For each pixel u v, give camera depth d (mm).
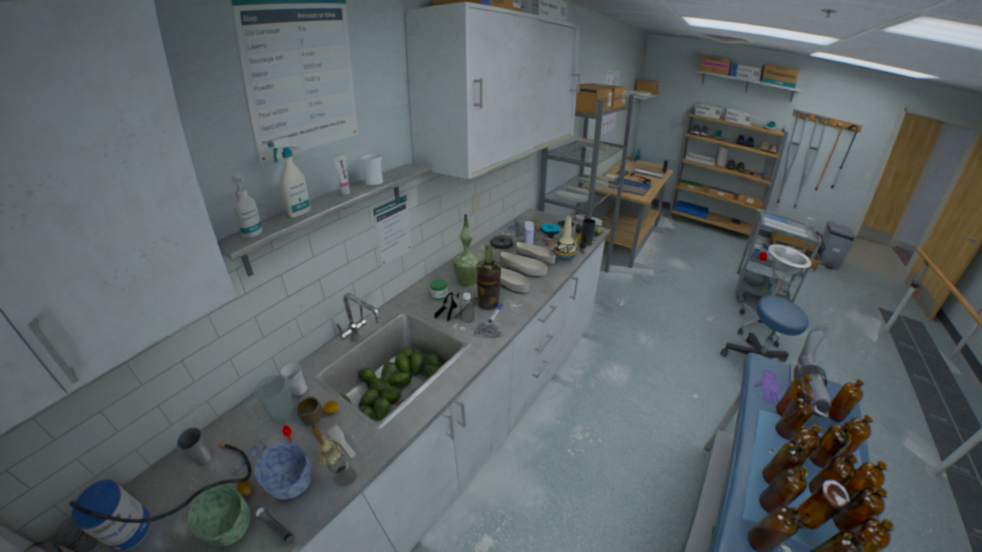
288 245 1262
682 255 4032
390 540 1308
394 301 1811
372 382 1543
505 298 1833
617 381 2516
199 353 1061
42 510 673
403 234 1755
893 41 1444
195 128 878
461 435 1543
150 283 647
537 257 2102
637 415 2257
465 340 1578
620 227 3974
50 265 471
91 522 641
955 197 2739
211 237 745
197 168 922
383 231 1641
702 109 4033
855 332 2778
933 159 3575
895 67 2232
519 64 1579
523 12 1466
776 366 1595
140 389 902
